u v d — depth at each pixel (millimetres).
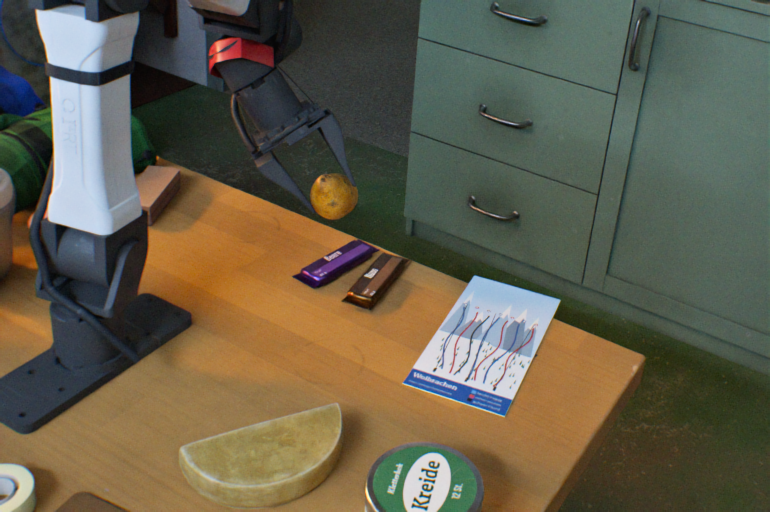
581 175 2203
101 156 780
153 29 3405
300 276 1022
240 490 726
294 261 1061
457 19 2224
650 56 2019
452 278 1063
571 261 2304
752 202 2019
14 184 1054
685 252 2145
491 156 2314
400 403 866
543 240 2324
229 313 962
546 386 909
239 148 2950
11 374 833
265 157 1029
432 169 2423
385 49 3910
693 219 2105
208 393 852
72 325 819
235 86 1011
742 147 1987
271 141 999
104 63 752
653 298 2222
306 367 898
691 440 1953
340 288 1022
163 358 889
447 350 942
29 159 1071
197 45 3319
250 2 948
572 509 1750
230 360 896
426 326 976
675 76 2007
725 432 1986
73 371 837
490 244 2414
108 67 759
